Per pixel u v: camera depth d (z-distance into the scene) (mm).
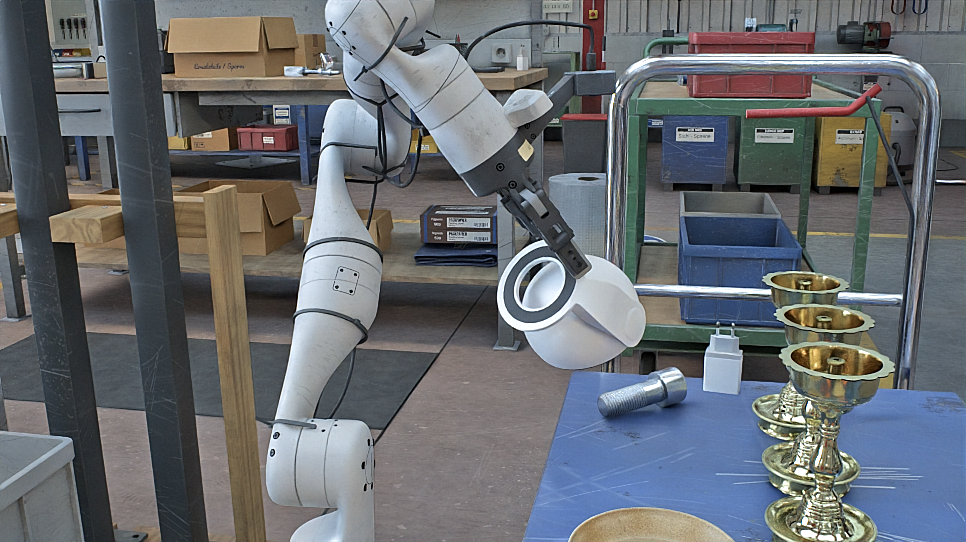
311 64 3429
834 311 908
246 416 1523
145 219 1369
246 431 1525
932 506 874
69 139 9146
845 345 800
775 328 2374
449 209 3401
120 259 3406
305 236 3387
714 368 1155
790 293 983
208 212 1401
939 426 1051
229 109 3406
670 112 2228
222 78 2998
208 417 2521
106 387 2728
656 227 4894
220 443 2359
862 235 2211
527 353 2998
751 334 2329
